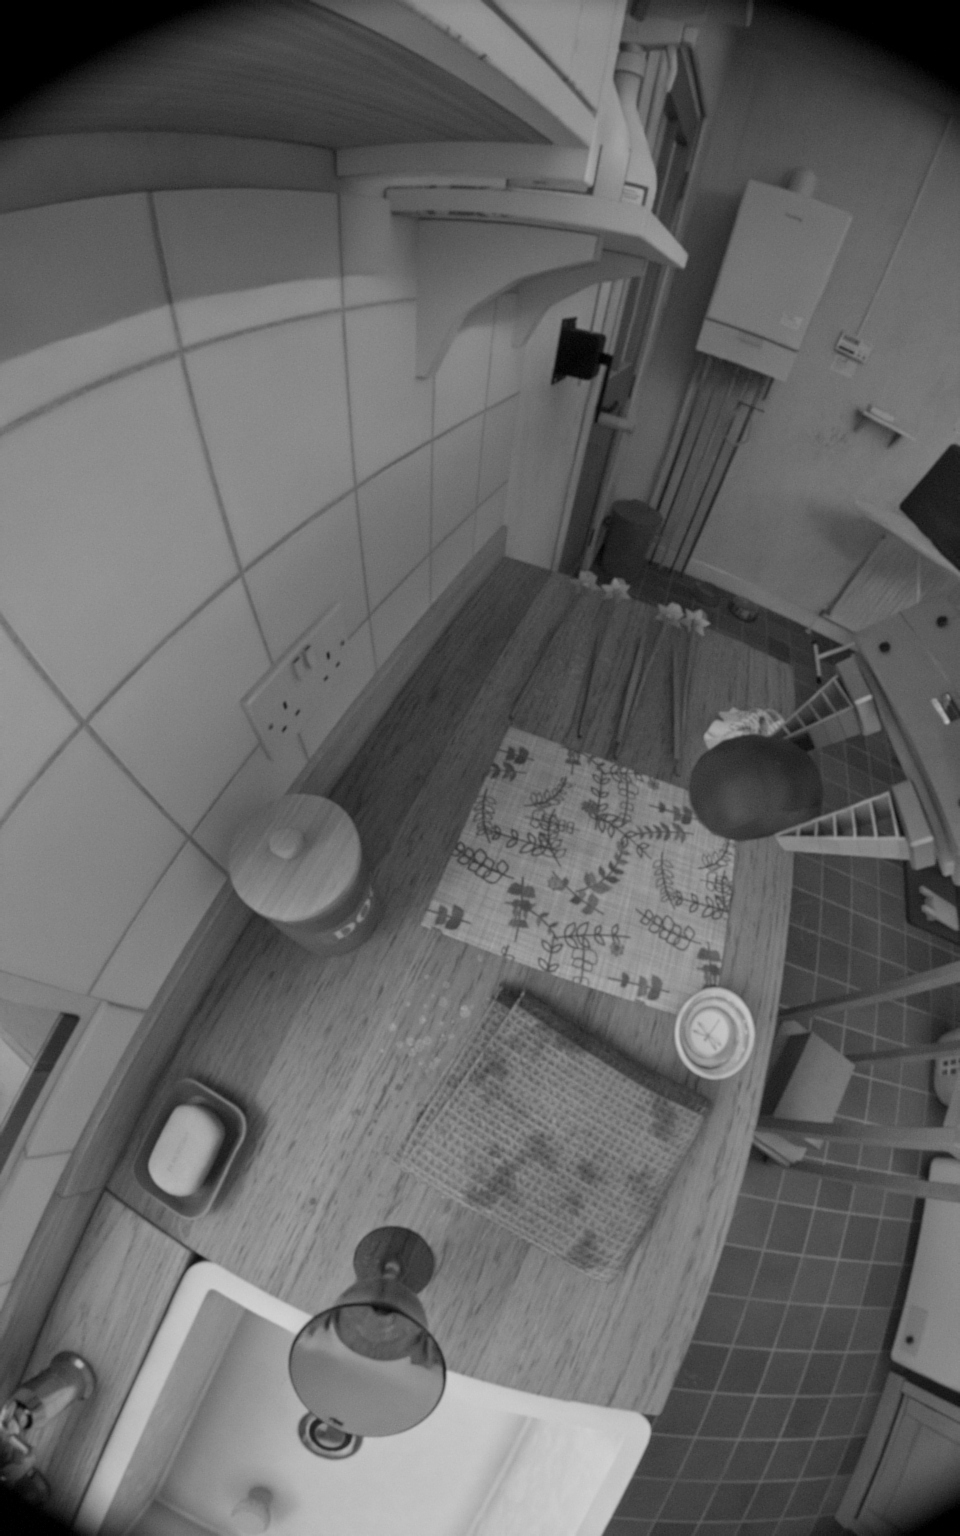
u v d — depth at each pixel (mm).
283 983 443
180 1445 269
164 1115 345
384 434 370
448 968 472
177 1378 248
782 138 752
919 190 687
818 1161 1091
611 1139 387
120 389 152
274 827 359
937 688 172
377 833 541
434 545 581
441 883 516
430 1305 303
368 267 236
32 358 107
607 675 713
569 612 752
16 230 69
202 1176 314
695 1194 371
